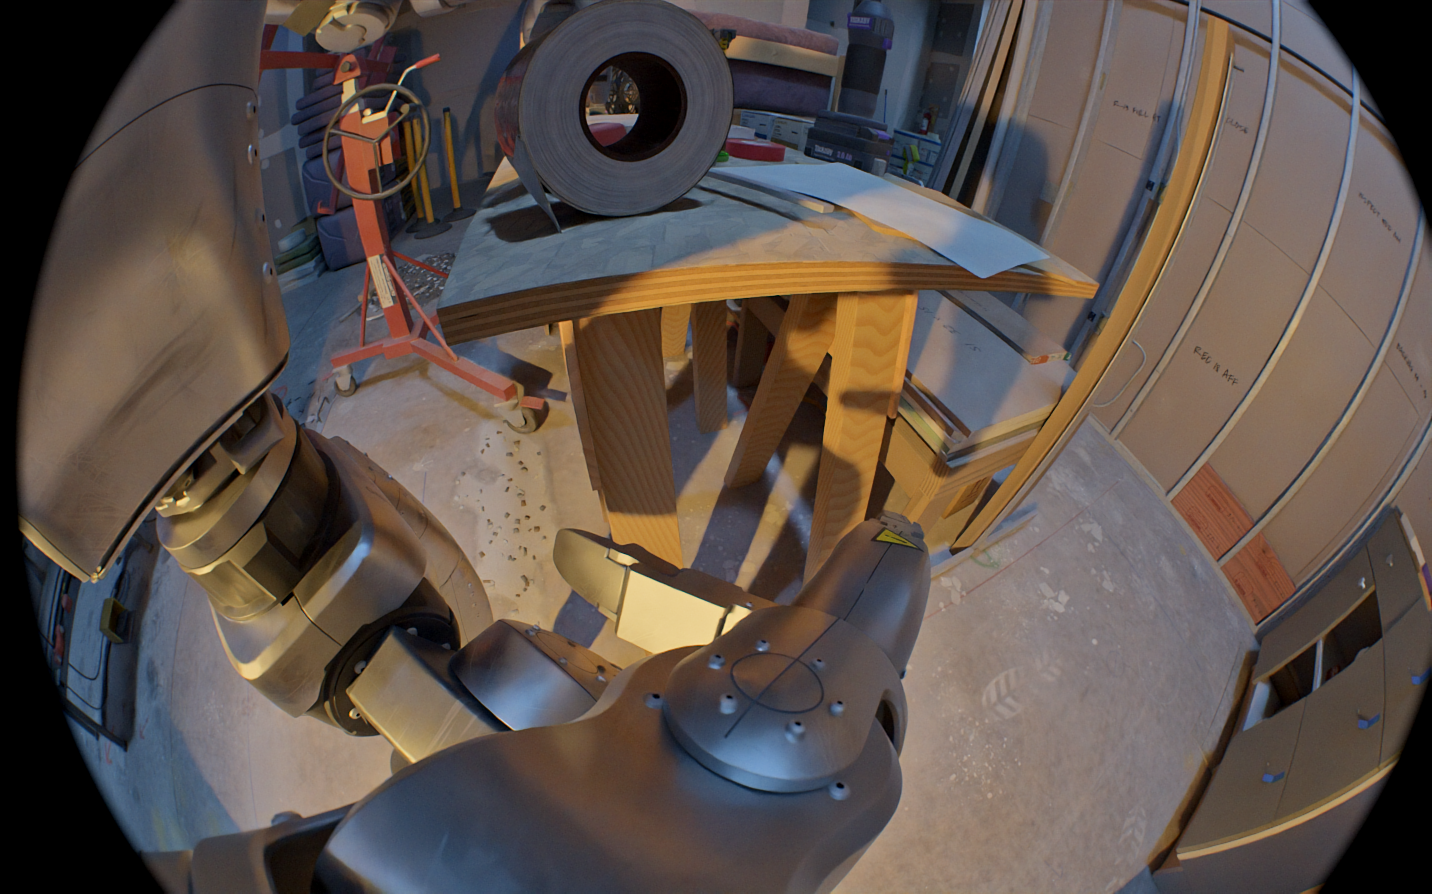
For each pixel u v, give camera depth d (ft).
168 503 0.186
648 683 0.226
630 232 0.692
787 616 0.312
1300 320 1.943
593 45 0.479
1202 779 1.676
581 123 0.576
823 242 0.753
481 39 9.352
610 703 0.200
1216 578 3.416
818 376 3.210
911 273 0.772
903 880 1.688
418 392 4.225
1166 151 2.865
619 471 1.613
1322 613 1.312
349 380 3.896
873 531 0.503
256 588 0.288
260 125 4.113
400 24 7.072
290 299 5.994
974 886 1.589
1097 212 4.438
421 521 0.946
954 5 12.573
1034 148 4.941
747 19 3.345
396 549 0.461
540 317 0.550
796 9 6.463
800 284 0.695
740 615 0.426
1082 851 1.596
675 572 0.466
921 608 0.399
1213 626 2.906
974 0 11.469
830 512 2.296
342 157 2.984
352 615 0.383
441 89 10.092
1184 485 3.975
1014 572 3.418
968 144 5.366
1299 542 2.253
